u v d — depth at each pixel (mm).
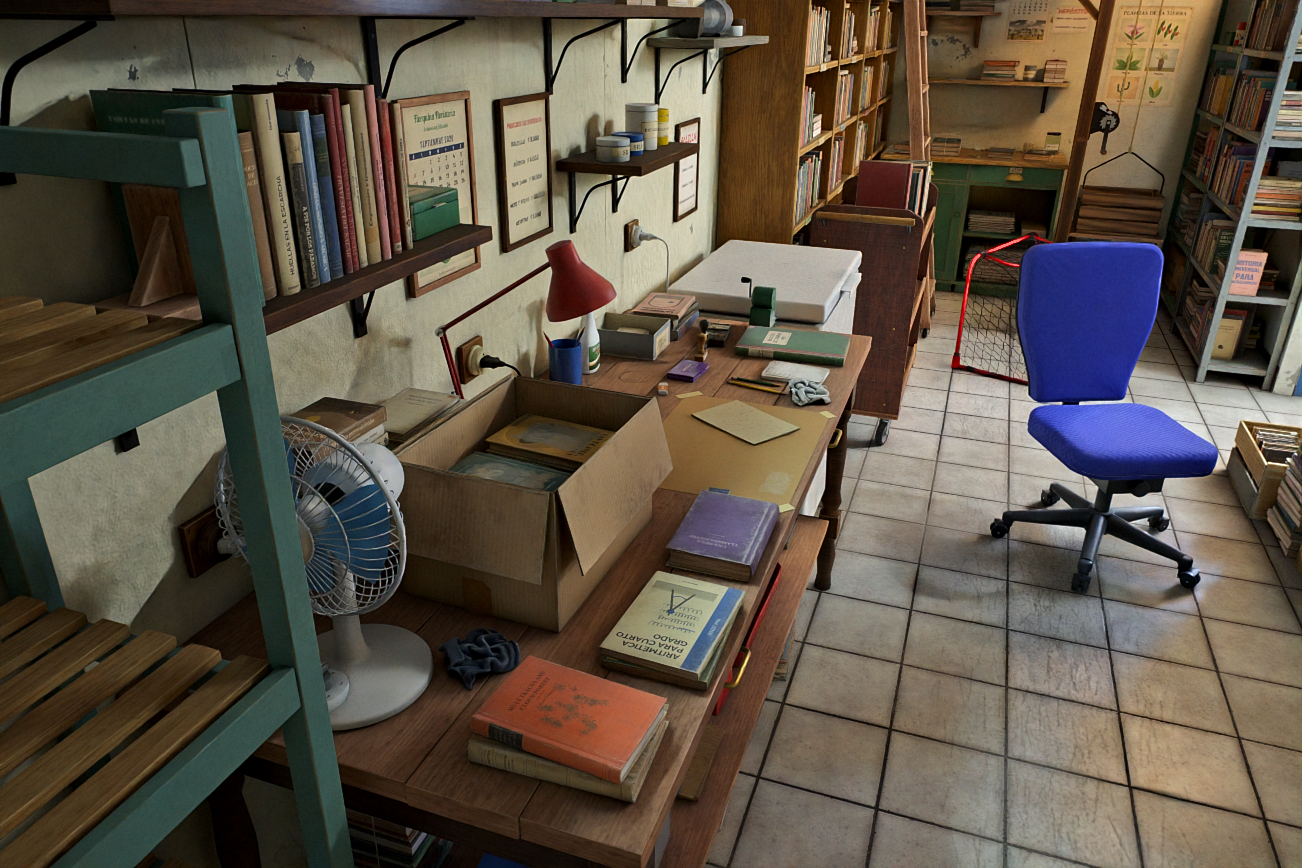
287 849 1689
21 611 1050
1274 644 2748
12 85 961
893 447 3977
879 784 2230
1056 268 3144
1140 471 2866
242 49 1309
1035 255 3136
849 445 3990
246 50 1316
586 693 1192
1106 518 3150
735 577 1536
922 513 3450
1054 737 2382
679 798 1840
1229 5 5556
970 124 6280
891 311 3738
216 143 762
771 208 3690
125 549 1248
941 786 2226
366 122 1280
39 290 1078
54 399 662
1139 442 2946
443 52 1777
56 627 1024
